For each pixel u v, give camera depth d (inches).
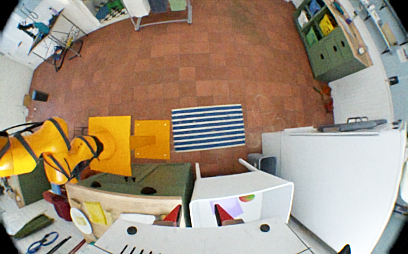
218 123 55.32
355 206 10.01
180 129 54.20
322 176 21.22
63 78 50.65
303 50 62.02
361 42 25.27
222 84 56.59
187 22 57.48
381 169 6.38
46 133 7.68
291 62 60.32
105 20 54.55
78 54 49.44
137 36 55.34
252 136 56.26
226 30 58.56
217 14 59.02
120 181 26.59
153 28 56.13
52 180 7.98
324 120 60.17
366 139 10.40
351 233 8.18
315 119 59.52
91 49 53.09
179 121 54.35
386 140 6.04
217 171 54.51
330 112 61.03
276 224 2.06
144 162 52.67
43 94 43.46
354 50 25.23
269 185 21.94
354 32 27.04
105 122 23.14
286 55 60.37
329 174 19.11
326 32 39.74
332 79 55.19
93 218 16.06
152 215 17.30
